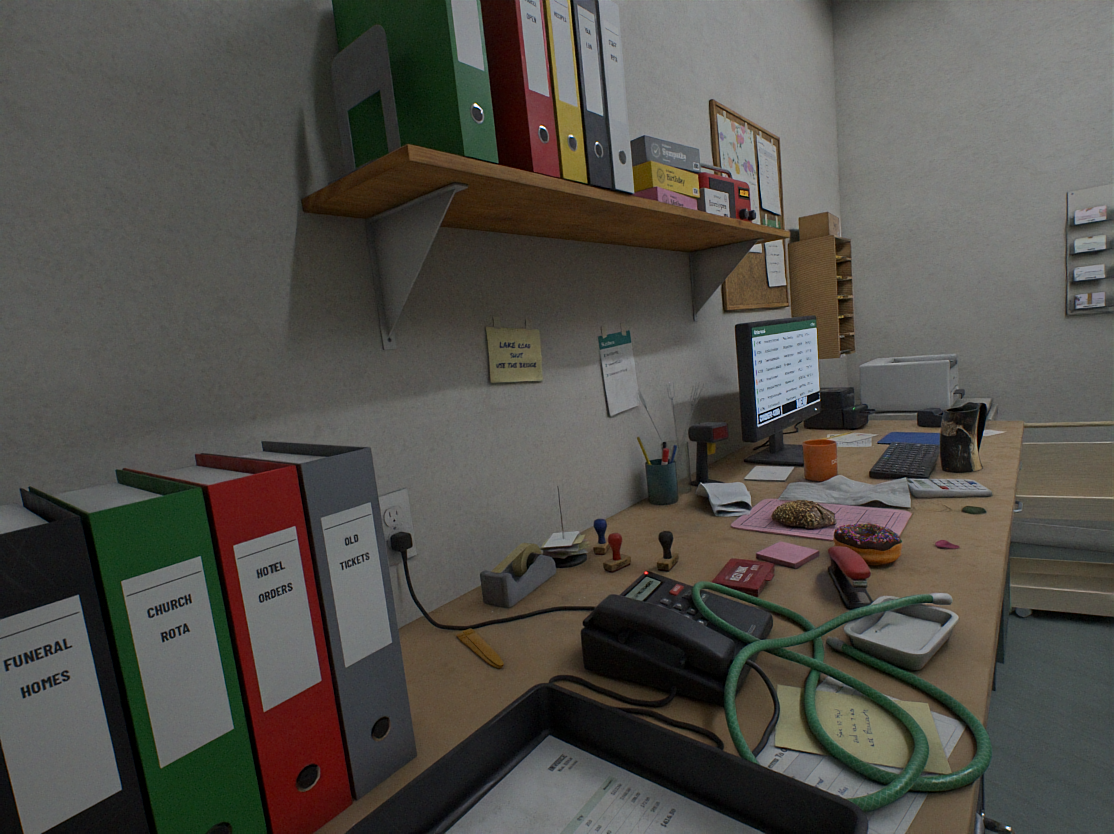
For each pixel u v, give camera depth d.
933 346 2.795
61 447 0.608
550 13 0.823
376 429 0.896
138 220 0.660
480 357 1.062
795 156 2.420
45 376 0.598
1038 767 1.419
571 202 0.919
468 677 0.759
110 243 0.640
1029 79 2.423
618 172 0.946
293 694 0.517
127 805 0.423
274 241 0.777
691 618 0.763
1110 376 2.415
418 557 0.956
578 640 0.822
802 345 1.794
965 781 0.501
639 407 1.481
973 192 2.602
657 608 0.714
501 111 0.819
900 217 2.795
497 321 1.092
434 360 0.981
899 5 2.661
